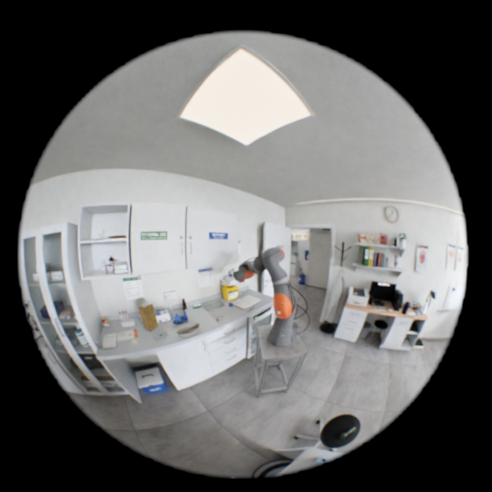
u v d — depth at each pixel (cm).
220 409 66.2
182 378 82.6
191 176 133.1
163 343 76.0
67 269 29.5
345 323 152.8
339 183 121.0
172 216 99.7
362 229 163.3
